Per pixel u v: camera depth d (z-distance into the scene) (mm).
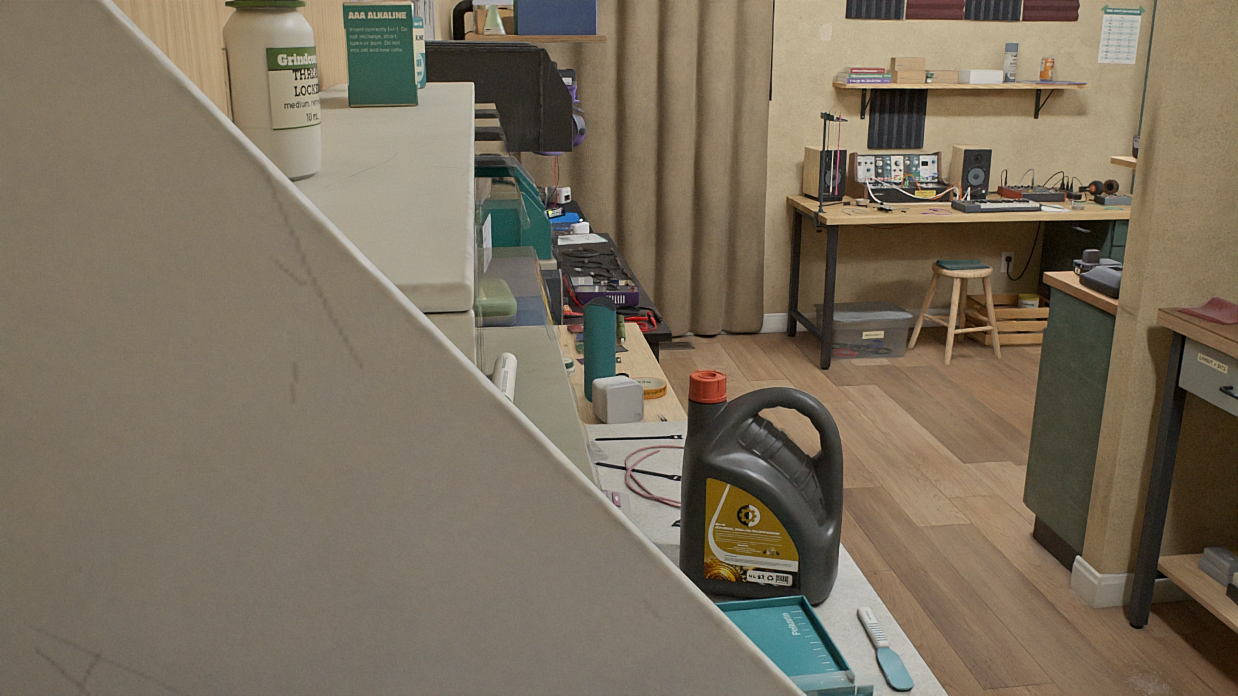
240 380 119
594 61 5161
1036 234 5783
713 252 5499
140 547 123
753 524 1288
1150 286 2770
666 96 5259
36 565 122
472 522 128
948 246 5762
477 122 1147
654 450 1796
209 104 112
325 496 125
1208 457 2947
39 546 122
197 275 115
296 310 118
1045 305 5752
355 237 206
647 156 5348
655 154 5394
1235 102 2654
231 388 119
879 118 5496
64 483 120
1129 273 2822
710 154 5357
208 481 122
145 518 122
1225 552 2788
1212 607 2647
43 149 110
